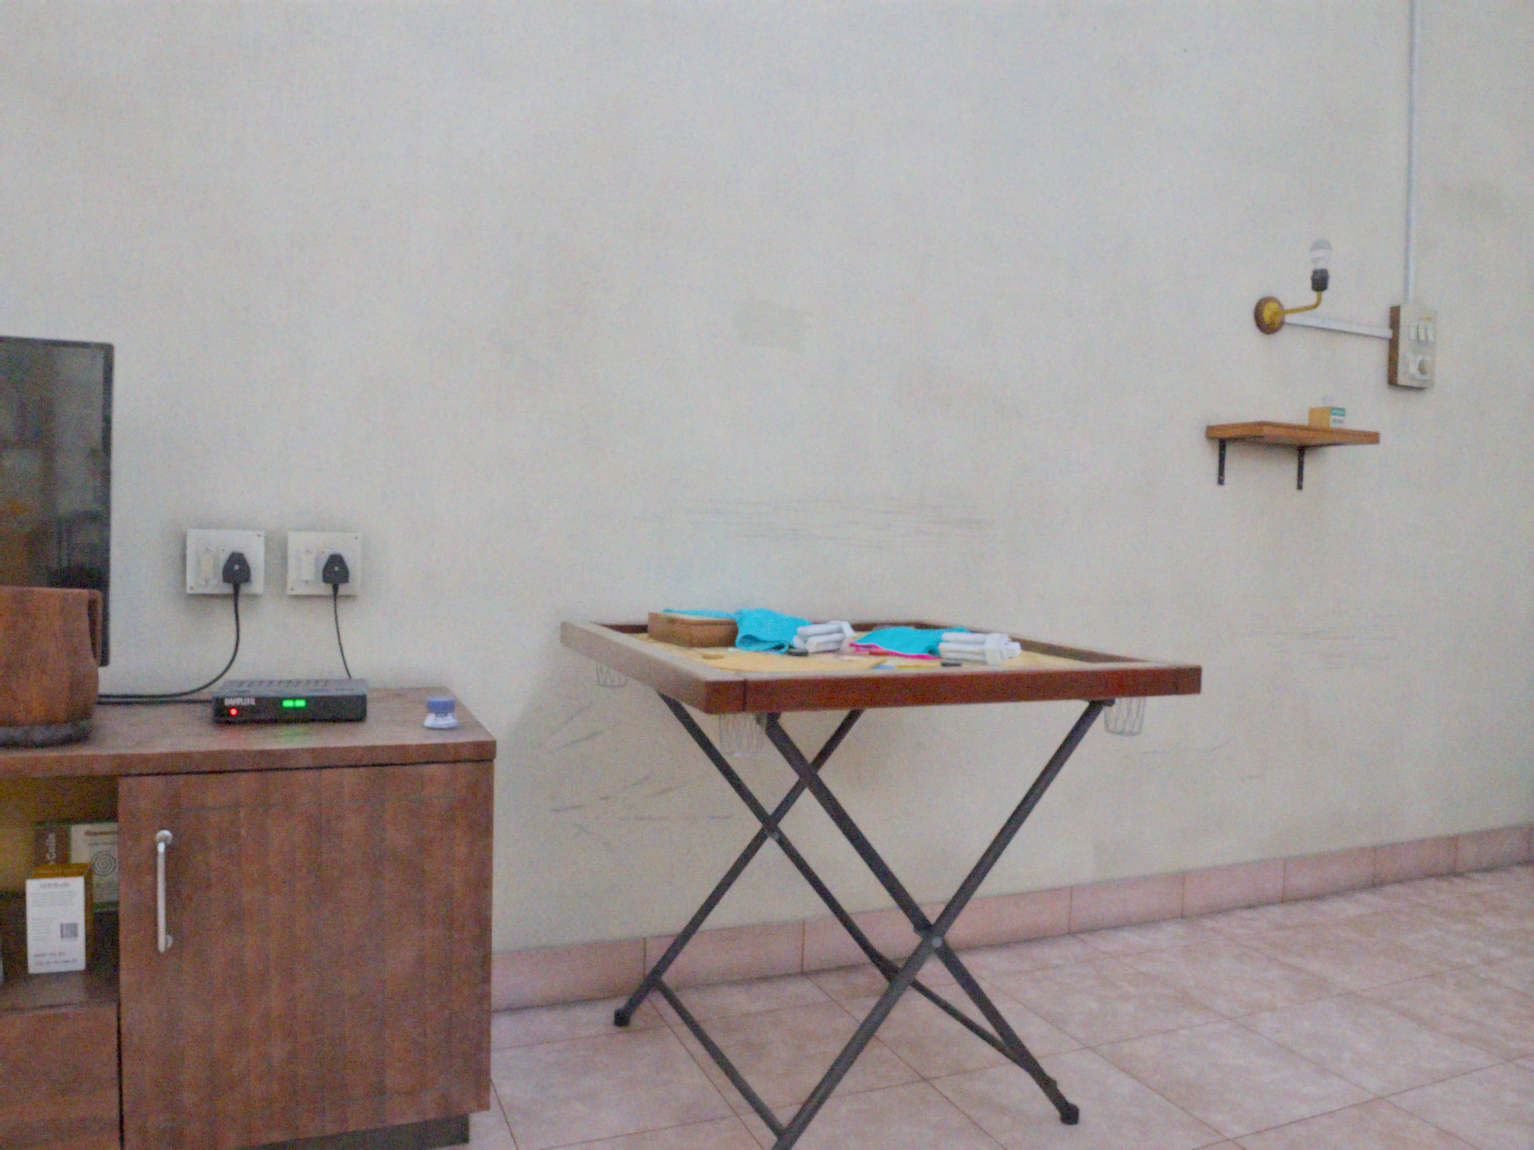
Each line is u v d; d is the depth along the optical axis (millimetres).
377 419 1772
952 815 2222
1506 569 2850
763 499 2034
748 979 2056
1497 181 2776
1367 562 2644
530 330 1858
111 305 1618
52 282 1587
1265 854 2559
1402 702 2716
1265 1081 1701
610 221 1901
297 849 1317
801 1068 1718
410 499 1797
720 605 2011
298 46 1698
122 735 1333
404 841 1365
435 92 1781
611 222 1902
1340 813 2650
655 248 1934
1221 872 2495
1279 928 2393
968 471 2198
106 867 1534
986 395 2206
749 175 1994
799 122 2026
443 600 1825
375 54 1742
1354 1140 1528
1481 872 2827
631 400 1931
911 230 2125
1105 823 2372
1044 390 2259
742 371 2007
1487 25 2741
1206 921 2431
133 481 1641
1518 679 2892
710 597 2003
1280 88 2473
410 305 1783
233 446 1692
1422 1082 1698
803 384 2054
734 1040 1806
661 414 1952
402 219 1771
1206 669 2461
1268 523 2513
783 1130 1382
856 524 2109
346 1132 1409
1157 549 2391
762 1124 1549
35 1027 1216
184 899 1272
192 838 1272
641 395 1937
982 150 2178
